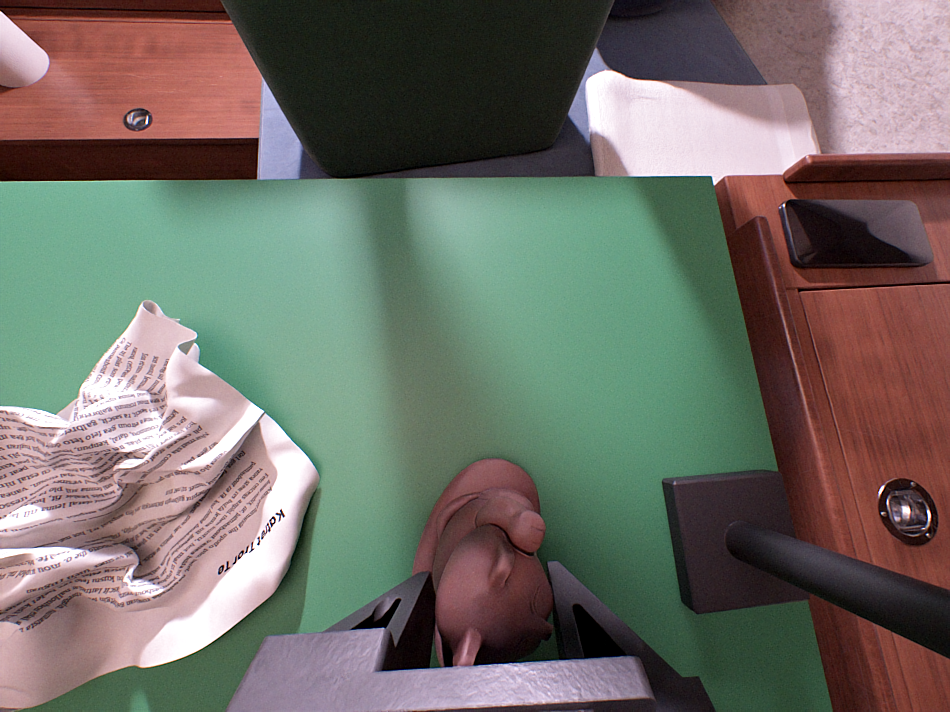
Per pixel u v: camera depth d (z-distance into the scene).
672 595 0.176
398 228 0.205
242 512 0.167
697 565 0.169
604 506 0.183
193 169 0.813
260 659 0.081
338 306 0.193
